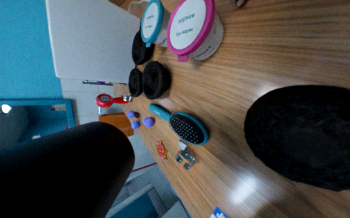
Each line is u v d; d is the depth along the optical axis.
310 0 0.091
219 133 0.173
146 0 0.317
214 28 0.131
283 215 0.116
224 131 0.167
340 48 0.082
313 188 0.098
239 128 0.149
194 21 0.131
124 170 0.058
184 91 0.227
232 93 0.154
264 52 0.122
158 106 0.288
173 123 0.225
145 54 0.288
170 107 0.268
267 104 0.102
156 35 0.208
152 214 1.790
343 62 0.081
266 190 0.128
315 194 0.097
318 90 0.079
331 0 0.082
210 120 0.184
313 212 0.098
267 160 0.103
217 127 0.175
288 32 0.105
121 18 0.303
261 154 0.107
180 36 0.151
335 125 0.066
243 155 0.147
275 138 0.091
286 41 0.107
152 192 2.134
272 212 0.123
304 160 0.077
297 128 0.078
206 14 0.118
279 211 0.118
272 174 0.123
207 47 0.150
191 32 0.135
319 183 0.076
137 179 3.086
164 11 0.195
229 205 0.166
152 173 2.276
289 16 0.103
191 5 0.132
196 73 0.200
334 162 0.066
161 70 0.227
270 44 0.117
